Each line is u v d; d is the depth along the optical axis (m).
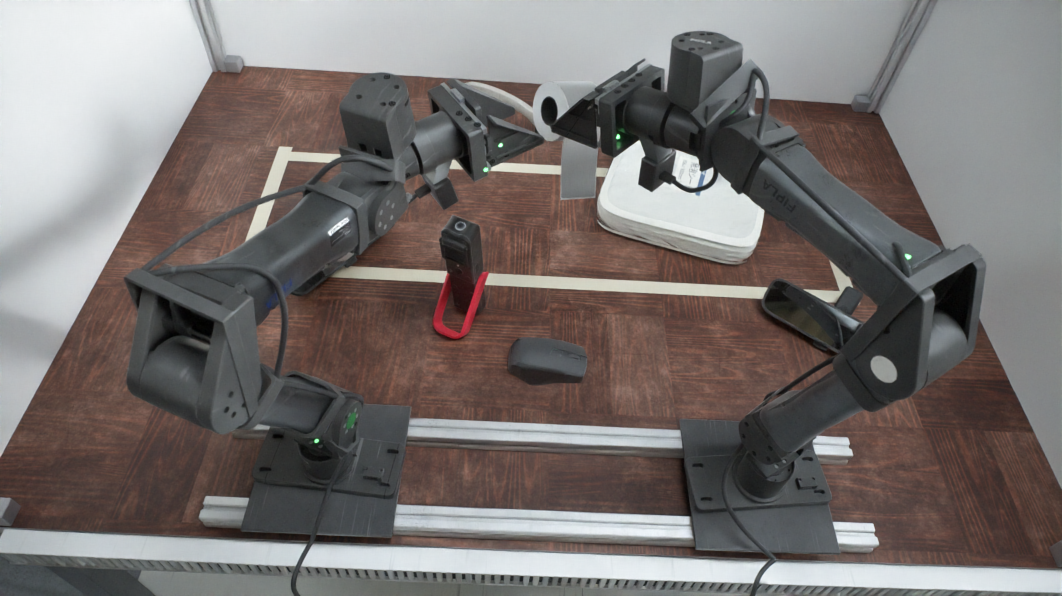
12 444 0.953
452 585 1.329
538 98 0.909
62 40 1.022
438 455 0.982
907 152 1.458
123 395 1.011
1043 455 1.041
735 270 1.244
